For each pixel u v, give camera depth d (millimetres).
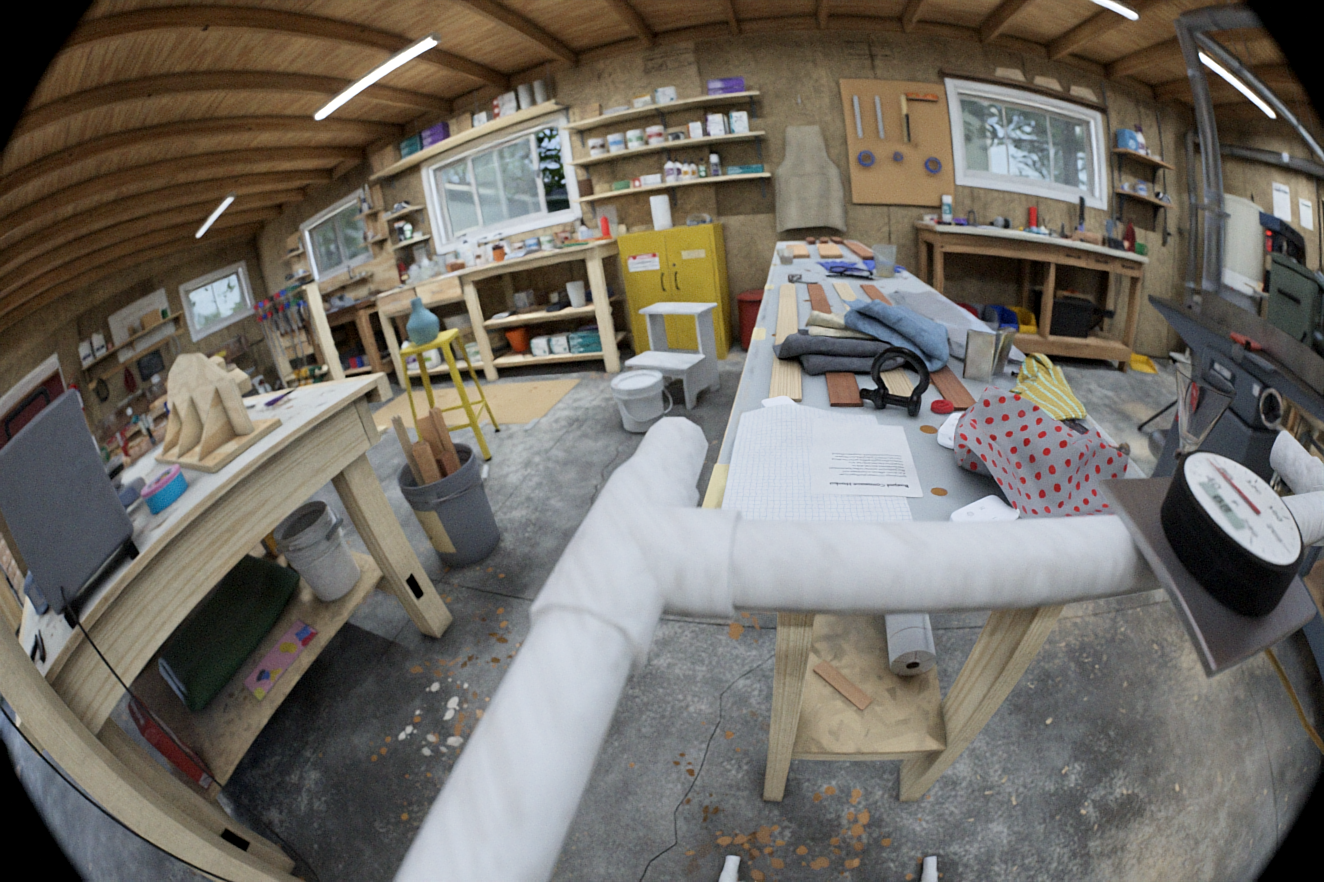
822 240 2081
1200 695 475
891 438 412
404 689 1059
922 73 2073
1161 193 1606
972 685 493
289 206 3690
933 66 2015
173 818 211
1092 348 2221
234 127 1491
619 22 2153
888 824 632
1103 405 1876
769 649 1103
